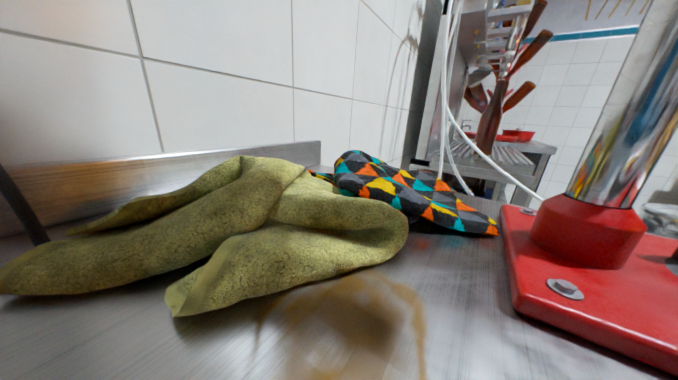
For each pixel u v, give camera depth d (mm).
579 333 106
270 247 122
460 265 158
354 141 583
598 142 137
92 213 190
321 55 403
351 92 515
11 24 148
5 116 154
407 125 938
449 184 2800
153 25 206
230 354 91
